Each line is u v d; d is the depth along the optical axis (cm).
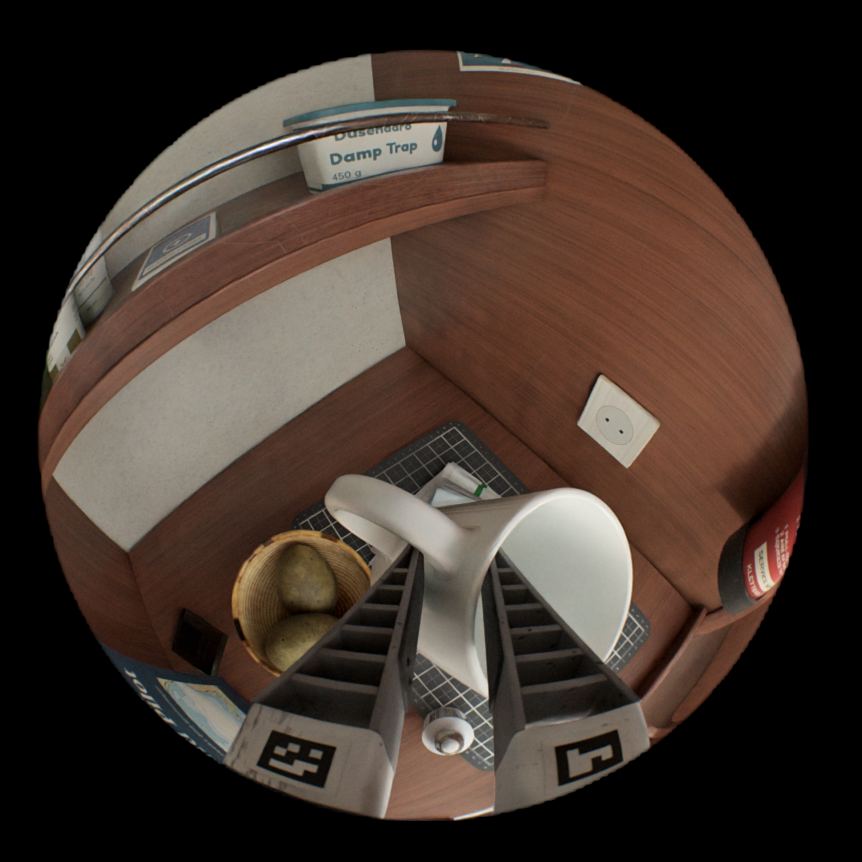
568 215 26.2
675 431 29.6
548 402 44.5
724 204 11.1
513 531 17.5
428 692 33.9
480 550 9.9
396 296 59.3
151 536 44.7
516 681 5.1
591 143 18.4
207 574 42.0
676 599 37.5
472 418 56.6
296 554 35.0
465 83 20.6
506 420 54.8
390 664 5.8
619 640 35.4
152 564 41.9
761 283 12.8
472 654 8.7
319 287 47.9
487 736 29.8
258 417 53.1
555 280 32.5
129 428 36.3
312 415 57.7
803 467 10.9
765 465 20.0
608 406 35.0
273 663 27.5
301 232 16.5
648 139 13.0
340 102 27.8
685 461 30.0
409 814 20.2
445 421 56.3
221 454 51.2
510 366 46.8
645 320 26.5
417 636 9.0
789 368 13.4
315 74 20.0
